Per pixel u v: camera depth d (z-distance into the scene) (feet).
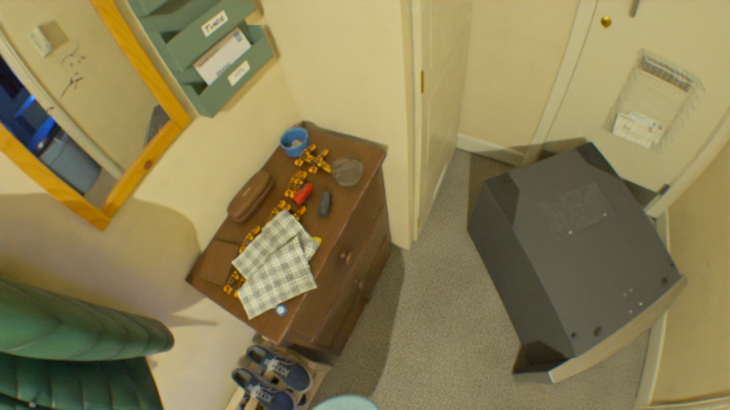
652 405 2.675
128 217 1.891
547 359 3.308
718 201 2.676
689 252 3.259
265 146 3.083
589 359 2.692
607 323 2.708
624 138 3.664
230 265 2.452
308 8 2.116
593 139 4.388
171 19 1.654
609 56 3.161
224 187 2.737
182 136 2.132
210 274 2.434
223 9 1.828
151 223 2.098
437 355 4.318
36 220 1.237
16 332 0.716
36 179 1.150
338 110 3.049
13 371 0.796
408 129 2.864
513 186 3.831
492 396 3.832
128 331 1.476
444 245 5.250
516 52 3.974
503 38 3.901
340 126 3.264
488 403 3.789
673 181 3.836
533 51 3.808
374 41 2.142
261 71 2.644
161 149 1.928
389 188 3.876
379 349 4.512
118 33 1.330
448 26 2.721
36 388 0.893
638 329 2.680
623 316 2.690
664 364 2.896
